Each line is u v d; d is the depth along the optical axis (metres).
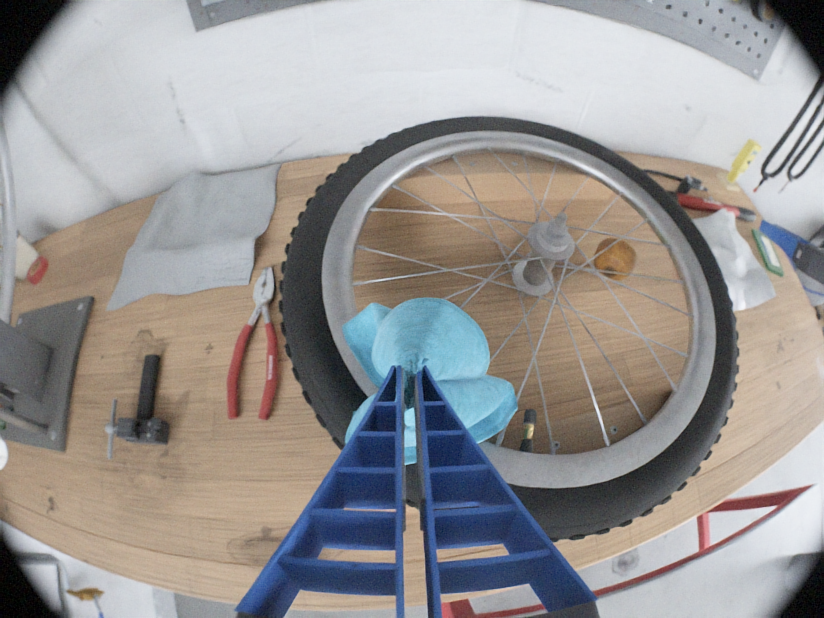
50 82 0.235
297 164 0.502
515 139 0.405
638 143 0.548
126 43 0.259
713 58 0.348
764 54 0.285
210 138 0.448
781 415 0.304
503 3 0.326
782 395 0.317
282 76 0.389
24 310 0.375
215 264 0.400
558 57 0.398
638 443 0.231
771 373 0.335
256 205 0.455
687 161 0.558
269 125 0.457
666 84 0.420
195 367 0.343
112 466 0.279
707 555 0.375
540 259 0.290
